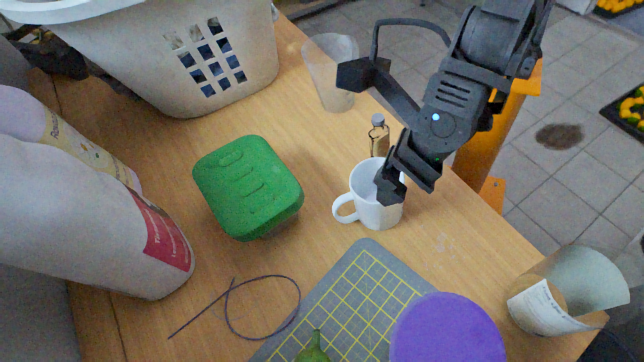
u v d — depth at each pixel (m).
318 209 0.505
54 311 0.400
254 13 0.530
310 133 0.597
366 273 0.445
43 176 0.275
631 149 1.719
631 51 2.214
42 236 0.265
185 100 0.569
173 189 0.527
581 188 1.578
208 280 0.442
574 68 2.109
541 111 1.882
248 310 0.420
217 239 0.477
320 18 2.455
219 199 0.420
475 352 0.273
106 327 0.409
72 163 0.314
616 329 1.058
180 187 0.529
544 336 0.370
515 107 0.850
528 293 0.341
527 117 1.854
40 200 0.264
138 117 0.620
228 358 0.389
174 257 0.405
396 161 0.353
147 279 0.380
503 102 0.334
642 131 1.766
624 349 0.962
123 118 0.619
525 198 1.548
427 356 0.272
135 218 0.359
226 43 0.659
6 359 0.317
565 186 1.586
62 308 0.414
